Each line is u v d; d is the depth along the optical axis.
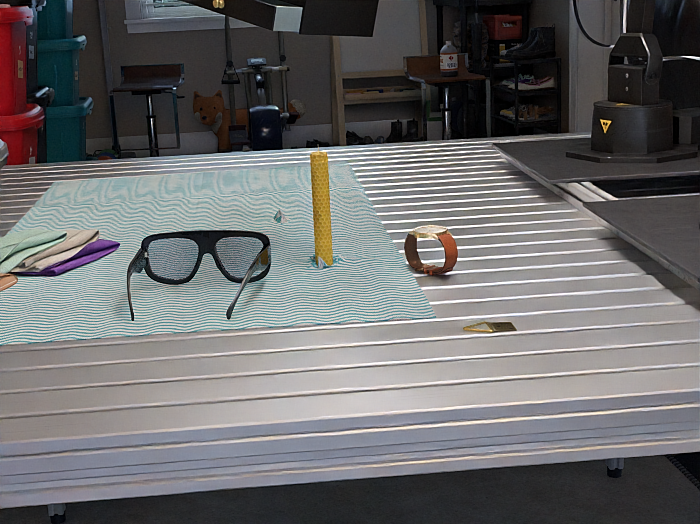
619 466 2.458
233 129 6.944
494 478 2.489
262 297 1.197
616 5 5.937
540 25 6.680
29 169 2.145
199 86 7.361
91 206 1.745
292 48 7.383
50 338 1.090
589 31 6.034
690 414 0.887
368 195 1.735
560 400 0.879
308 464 0.887
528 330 1.050
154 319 1.136
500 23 6.827
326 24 1.268
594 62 6.081
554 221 1.505
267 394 0.918
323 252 1.306
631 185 1.717
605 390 0.893
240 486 0.879
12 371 1.011
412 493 2.435
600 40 6.055
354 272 1.282
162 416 0.882
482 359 0.977
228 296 1.207
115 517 2.389
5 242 1.414
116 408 0.908
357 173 1.935
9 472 0.848
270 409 0.885
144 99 7.333
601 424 0.883
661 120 1.726
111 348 1.054
